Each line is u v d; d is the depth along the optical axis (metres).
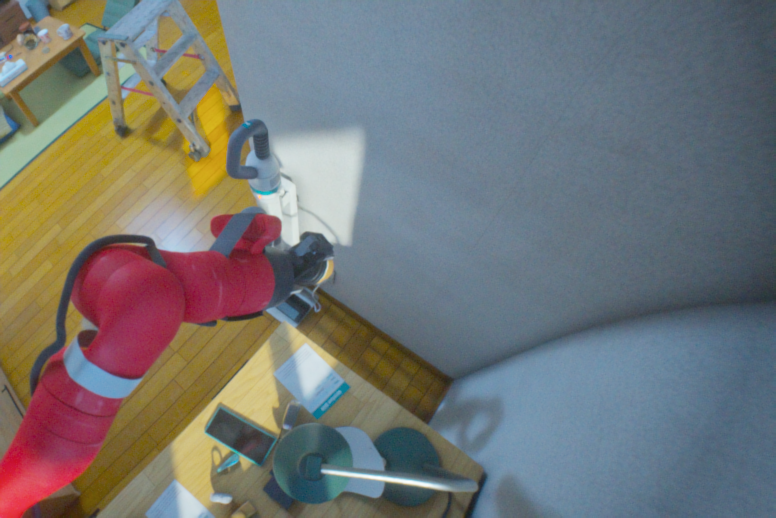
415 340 1.225
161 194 2.111
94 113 2.682
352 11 0.553
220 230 0.440
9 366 1.659
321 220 1.133
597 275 0.501
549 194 0.483
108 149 2.421
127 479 1.272
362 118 0.709
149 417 1.420
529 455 0.533
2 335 1.771
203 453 0.741
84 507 1.225
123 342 0.255
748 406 0.351
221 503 0.667
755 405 0.348
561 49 0.354
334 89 0.711
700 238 0.382
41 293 1.885
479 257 0.703
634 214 0.407
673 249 0.406
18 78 2.488
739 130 0.309
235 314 0.382
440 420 1.044
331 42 0.632
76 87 2.941
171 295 0.274
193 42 2.018
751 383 0.359
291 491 0.467
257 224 0.407
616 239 0.444
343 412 0.735
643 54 0.310
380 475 0.398
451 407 1.031
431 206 0.724
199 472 0.716
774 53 0.274
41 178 2.405
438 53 0.490
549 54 0.367
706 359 0.396
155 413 1.427
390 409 0.713
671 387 0.407
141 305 0.258
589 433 0.459
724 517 0.327
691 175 0.348
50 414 0.245
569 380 0.551
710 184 0.344
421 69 0.532
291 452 0.484
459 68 0.479
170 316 0.272
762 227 0.347
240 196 1.993
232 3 0.741
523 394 0.658
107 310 0.259
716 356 0.391
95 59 2.993
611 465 0.414
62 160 2.461
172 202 2.062
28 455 0.237
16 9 3.546
